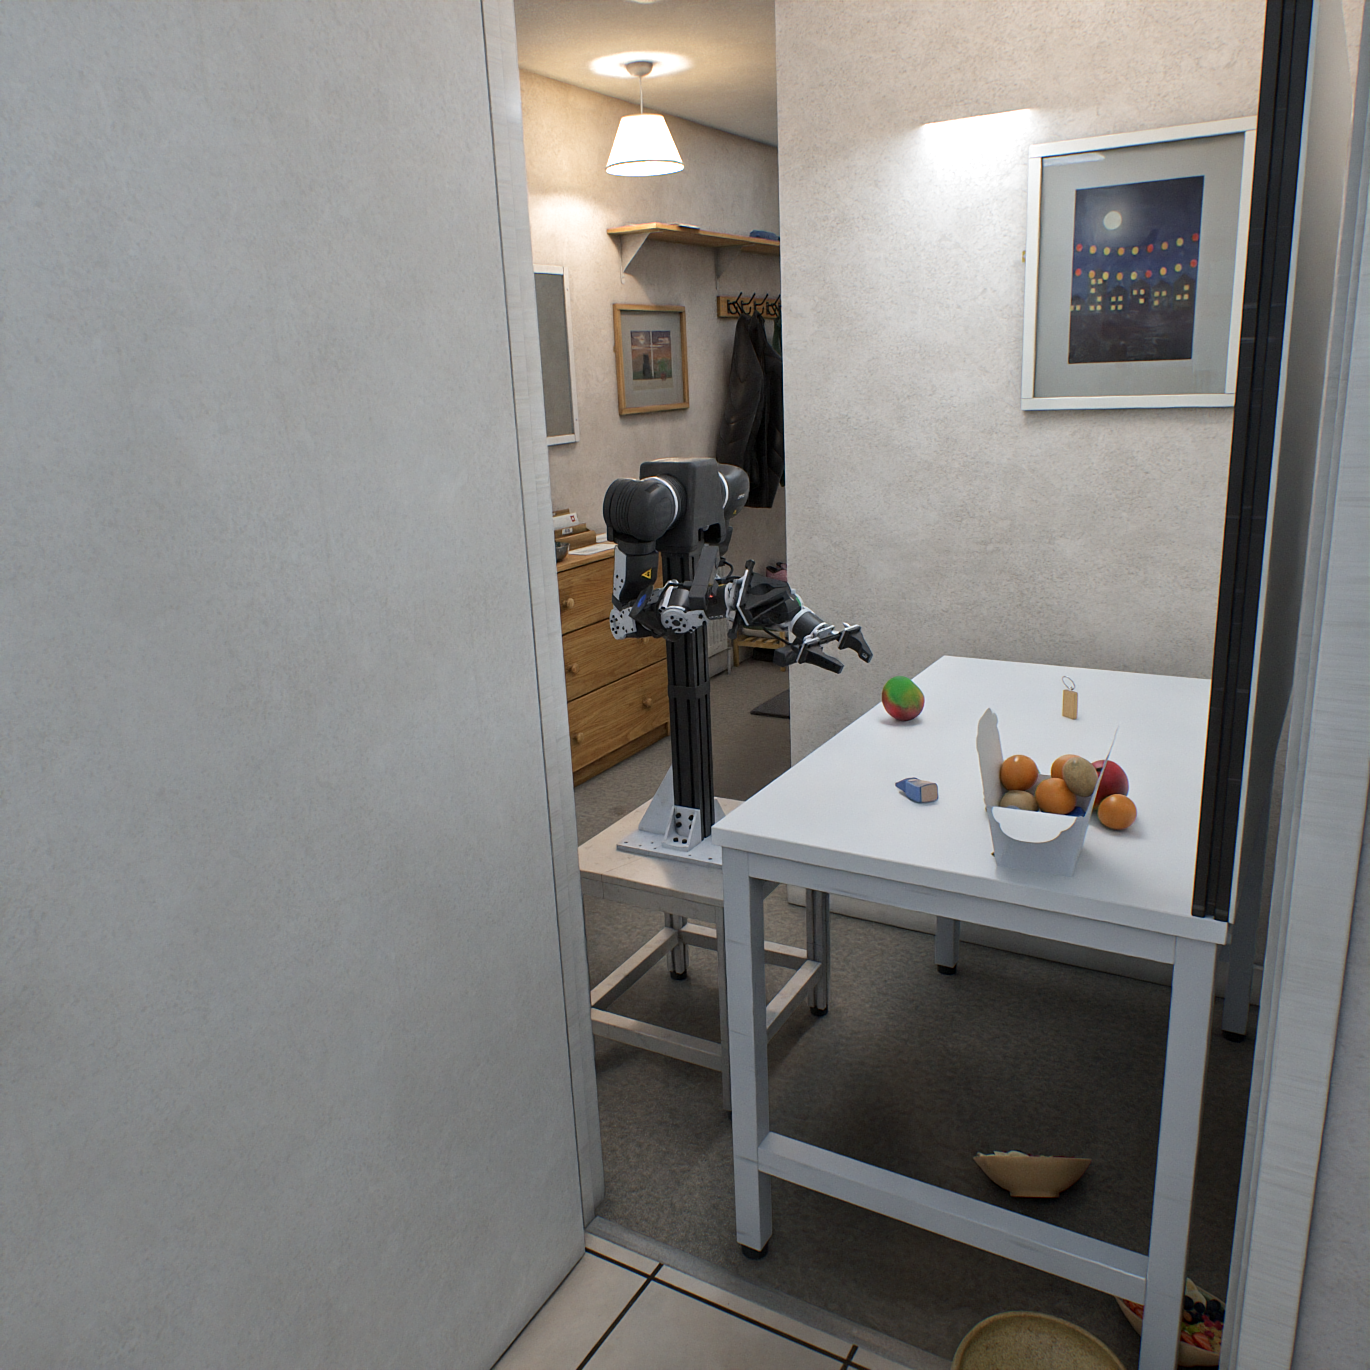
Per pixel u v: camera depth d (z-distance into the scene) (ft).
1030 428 7.930
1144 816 5.259
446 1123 4.935
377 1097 4.528
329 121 3.853
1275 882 3.925
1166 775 5.747
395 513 4.312
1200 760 5.931
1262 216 3.618
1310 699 3.588
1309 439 5.668
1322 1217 3.996
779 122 8.283
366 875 4.357
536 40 11.288
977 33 7.447
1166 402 7.380
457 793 4.794
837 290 8.386
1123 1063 7.536
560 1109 5.745
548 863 5.444
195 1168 3.768
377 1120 4.540
